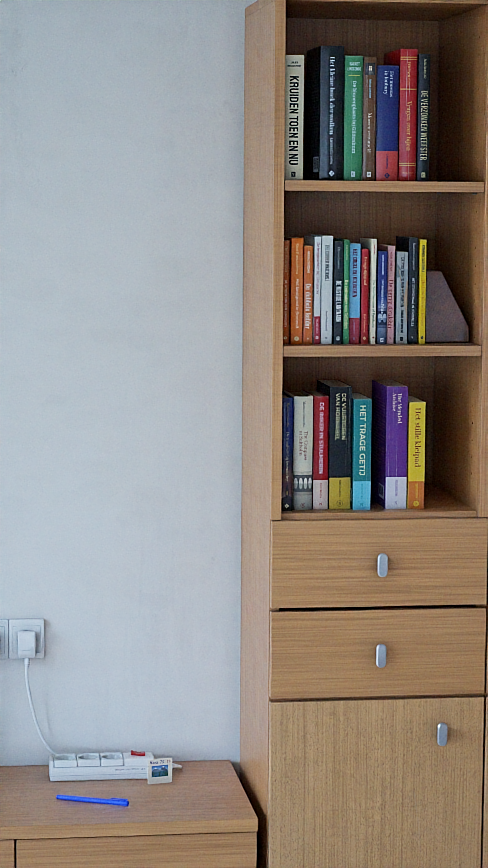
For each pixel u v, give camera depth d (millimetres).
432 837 4063
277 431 3936
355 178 3955
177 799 4130
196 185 4294
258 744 4144
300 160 3936
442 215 4287
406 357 4368
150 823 3980
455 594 4015
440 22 4288
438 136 4316
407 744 4036
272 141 3896
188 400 4340
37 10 4213
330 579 3980
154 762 4231
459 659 4031
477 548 4011
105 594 4363
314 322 3974
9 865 3959
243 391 4319
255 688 4179
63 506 4331
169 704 4406
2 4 4202
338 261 3963
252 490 4199
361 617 3996
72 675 4372
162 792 4177
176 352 4326
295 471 4008
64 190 4260
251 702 4238
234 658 4414
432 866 4070
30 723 4372
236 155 4297
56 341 4291
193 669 4405
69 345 4296
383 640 4007
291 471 3998
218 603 4396
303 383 4346
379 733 4026
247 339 4253
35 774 4299
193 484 4361
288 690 3993
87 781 4251
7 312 4272
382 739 4028
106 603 4365
